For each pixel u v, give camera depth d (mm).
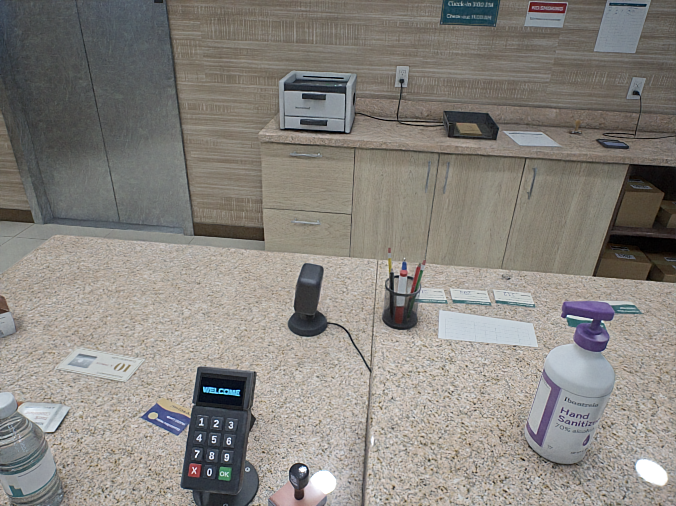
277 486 747
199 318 1114
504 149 2387
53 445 799
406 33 2687
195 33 2801
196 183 3251
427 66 2757
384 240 2726
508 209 2564
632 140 2596
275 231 2770
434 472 560
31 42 3005
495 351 752
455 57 2719
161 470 765
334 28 2713
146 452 793
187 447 669
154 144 3241
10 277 1239
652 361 744
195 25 2780
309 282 1008
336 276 1295
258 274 1291
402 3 2619
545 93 2760
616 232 2575
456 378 697
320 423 857
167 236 3412
